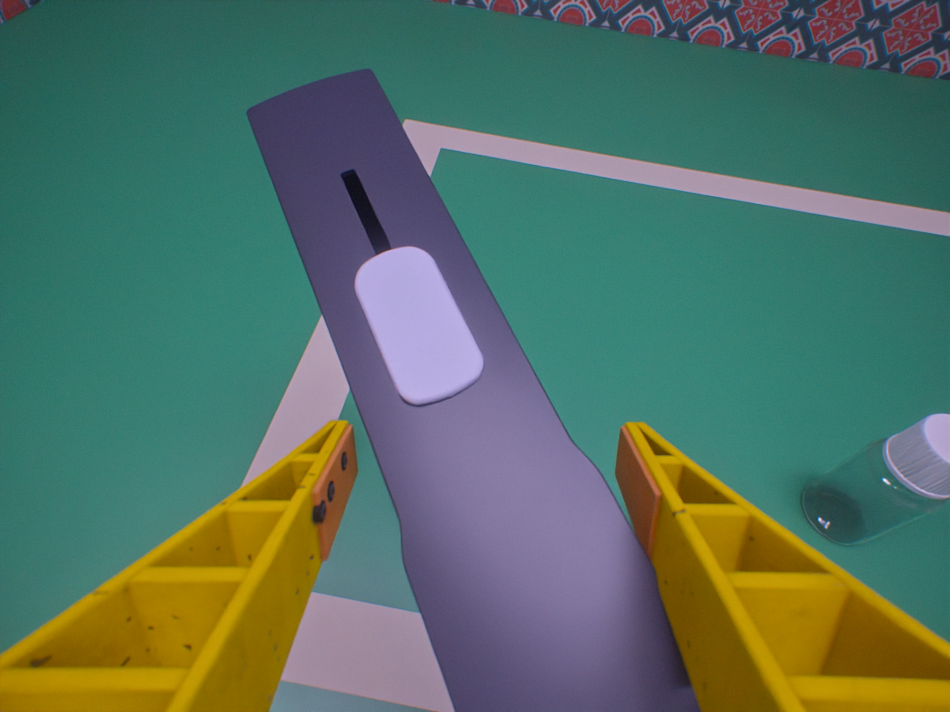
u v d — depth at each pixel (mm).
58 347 336
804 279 437
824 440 343
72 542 268
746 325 400
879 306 424
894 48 673
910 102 646
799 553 74
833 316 413
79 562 263
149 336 347
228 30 610
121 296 365
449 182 476
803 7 654
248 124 502
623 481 107
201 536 78
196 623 71
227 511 82
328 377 339
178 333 350
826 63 695
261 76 557
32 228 396
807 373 376
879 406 364
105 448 299
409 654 251
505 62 624
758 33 682
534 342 372
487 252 424
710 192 500
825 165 546
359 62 594
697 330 392
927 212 509
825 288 432
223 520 82
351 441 109
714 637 67
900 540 307
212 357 341
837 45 680
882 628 64
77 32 575
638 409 345
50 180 430
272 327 360
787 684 54
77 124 478
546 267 419
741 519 81
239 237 410
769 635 71
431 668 248
